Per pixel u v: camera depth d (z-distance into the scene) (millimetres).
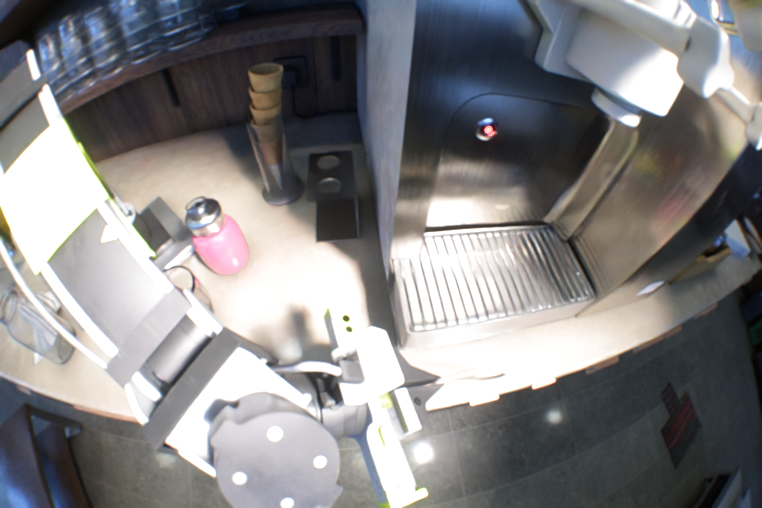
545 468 975
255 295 421
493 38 151
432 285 412
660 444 939
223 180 572
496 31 147
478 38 151
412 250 353
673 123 182
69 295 103
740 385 994
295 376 196
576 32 127
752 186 146
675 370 1182
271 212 519
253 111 384
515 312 330
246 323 394
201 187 559
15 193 74
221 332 130
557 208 386
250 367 144
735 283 472
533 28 143
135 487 781
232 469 96
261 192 550
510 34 148
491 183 333
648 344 667
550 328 406
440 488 953
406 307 391
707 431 889
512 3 129
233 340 128
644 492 798
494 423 1108
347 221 509
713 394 1028
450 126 260
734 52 66
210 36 335
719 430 855
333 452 122
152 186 565
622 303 389
